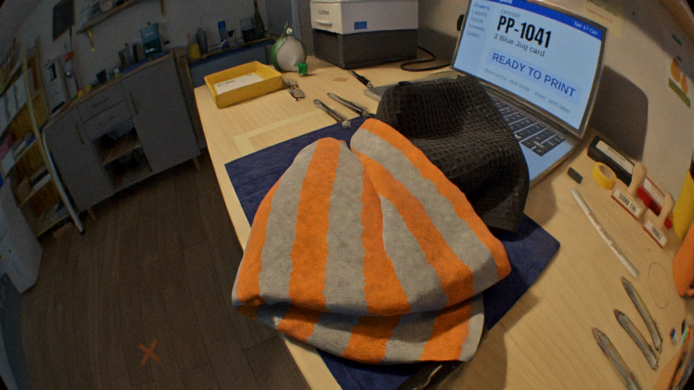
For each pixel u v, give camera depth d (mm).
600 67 271
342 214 201
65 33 946
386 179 216
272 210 211
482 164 231
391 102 252
